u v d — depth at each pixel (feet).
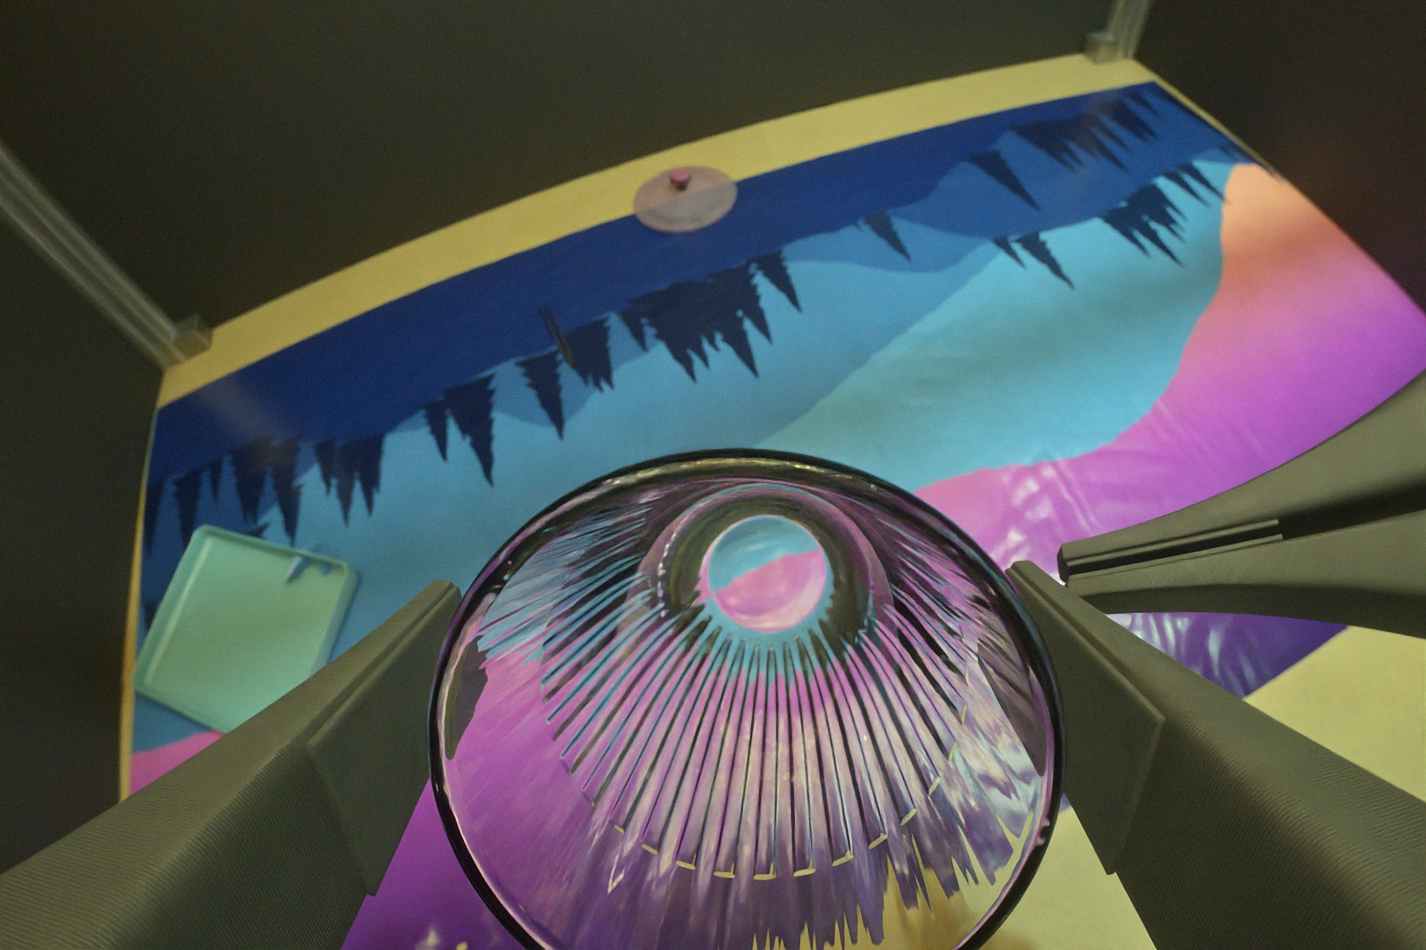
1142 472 1.704
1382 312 1.892
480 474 1.925
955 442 1.818
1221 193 2.262
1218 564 0.335
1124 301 2.018
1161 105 2.594
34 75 1.434
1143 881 0.178
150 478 2.074
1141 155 2.408
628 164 2.633
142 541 1.932
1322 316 1.910
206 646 1.696
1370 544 0.289
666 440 1.919
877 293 2.126
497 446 1.970
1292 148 2.193
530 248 2.420
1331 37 1.823
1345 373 1.783
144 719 1.596
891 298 2.109
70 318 1.869
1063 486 1.713
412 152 2.250
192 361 2.373
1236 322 1.932
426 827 1.418
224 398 2.230
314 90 1.917
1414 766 1.183
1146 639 1.473
